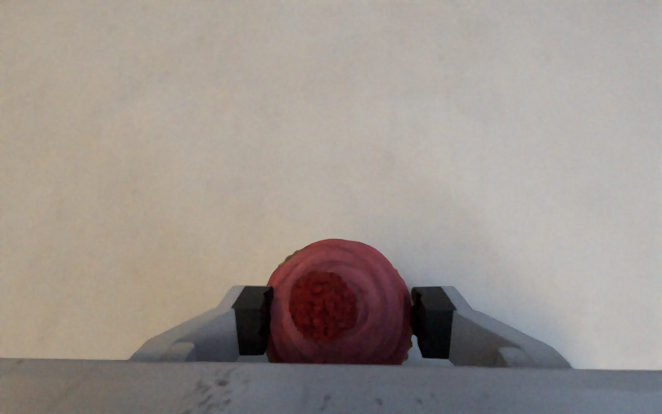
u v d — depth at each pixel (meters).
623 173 0.210
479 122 0.232
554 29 0.258
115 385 0.051
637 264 0.190
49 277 0.214
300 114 0.246
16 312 0.207
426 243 0.203
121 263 0.213
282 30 0.280
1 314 0.207
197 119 0.252
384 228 0.209
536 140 0.224
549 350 0.067
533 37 0.257
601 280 0.188
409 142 0.231
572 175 0.213
